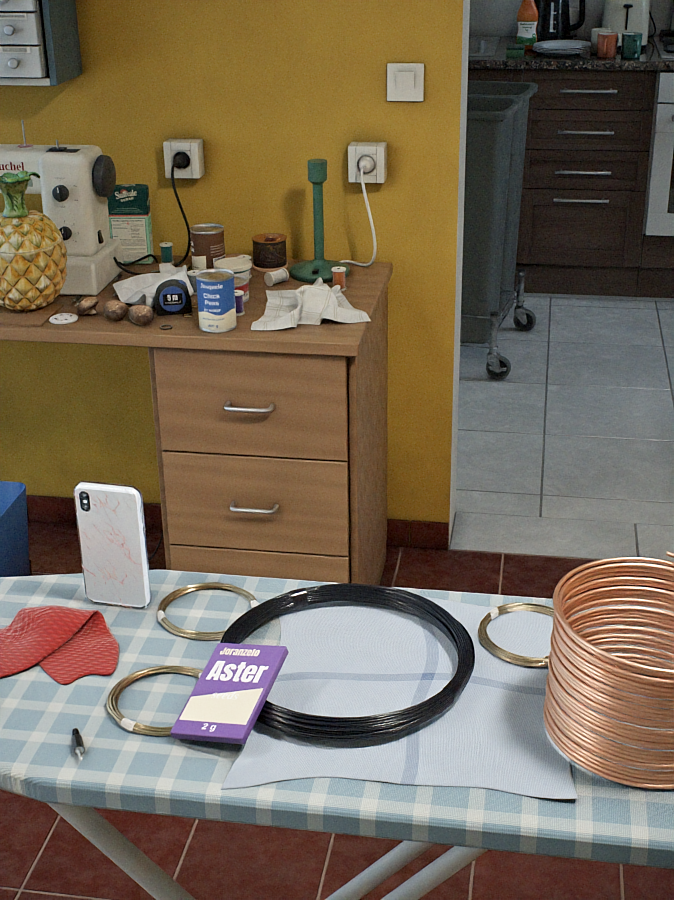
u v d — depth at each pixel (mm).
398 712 1162
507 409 4030
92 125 2930
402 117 2804
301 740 1168
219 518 2669
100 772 1134
